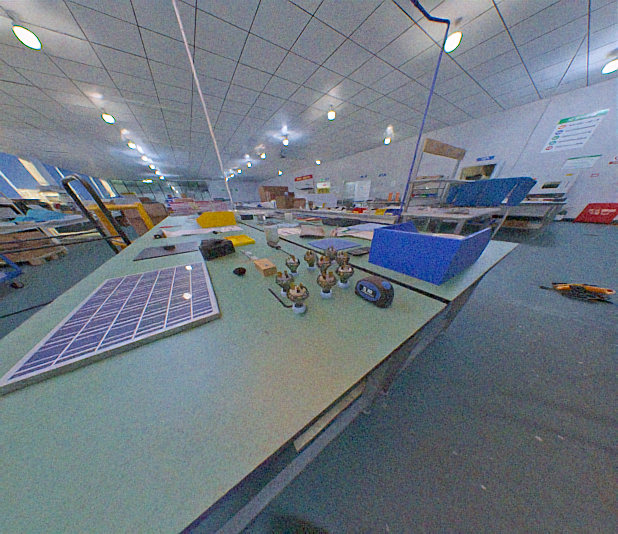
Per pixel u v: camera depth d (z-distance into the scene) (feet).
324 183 47.162
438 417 2.065
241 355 0.756
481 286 4.891
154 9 6.060
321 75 9.633
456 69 9.546
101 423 0.537
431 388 2.376
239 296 1.221
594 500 1.480
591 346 2.918
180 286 1.314
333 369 0.680
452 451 1.790
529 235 10.204
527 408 2.120
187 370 0.697
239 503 1.528
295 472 1.415
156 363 0.732
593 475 1.609
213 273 1.628
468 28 7.182
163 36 7.051
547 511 1.437
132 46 7.454
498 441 1.849
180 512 0.378
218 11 6.197
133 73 8.987
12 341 0.883
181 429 0.516
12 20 6.248
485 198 7.467
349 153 27.272
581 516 1.410
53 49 7.456
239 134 17.792
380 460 1.747
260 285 1.368
